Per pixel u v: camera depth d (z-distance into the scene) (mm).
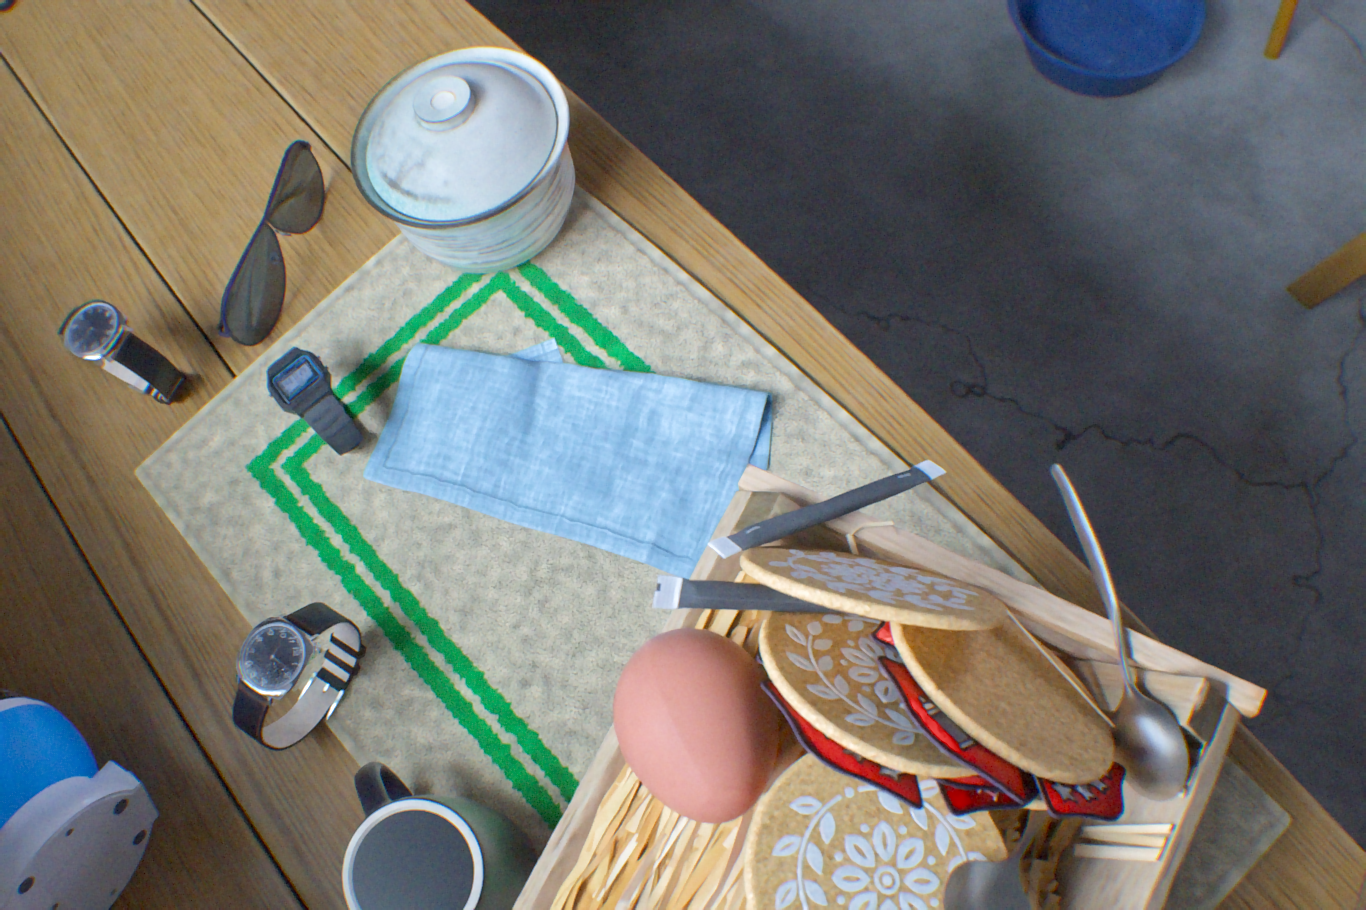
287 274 778
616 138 765
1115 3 1757
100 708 700
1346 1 1691
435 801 555
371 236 775
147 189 830
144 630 711
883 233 1700
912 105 1764
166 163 835
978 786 394
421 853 549
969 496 643
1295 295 1546
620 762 473
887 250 1689
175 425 756
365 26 842
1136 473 1516
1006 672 439
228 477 730
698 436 675
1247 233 1595
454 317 737
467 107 642
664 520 660
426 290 748
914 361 1626
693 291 712
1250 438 1500
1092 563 455
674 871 447
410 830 553
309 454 724
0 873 554
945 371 1612
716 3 1899
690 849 451
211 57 863
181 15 886
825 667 420
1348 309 1530
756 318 703
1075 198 1662
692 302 709
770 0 1881
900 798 380
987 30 1787
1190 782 425
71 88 884
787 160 1771
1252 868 553
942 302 1647
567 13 1949
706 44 1873
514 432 692
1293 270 1564
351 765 659
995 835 409
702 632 437
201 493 730
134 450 756
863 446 660
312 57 842
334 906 634
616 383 690
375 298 753
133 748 687
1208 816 562
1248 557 1451
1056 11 1771
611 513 666
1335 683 1379
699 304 708
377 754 654
